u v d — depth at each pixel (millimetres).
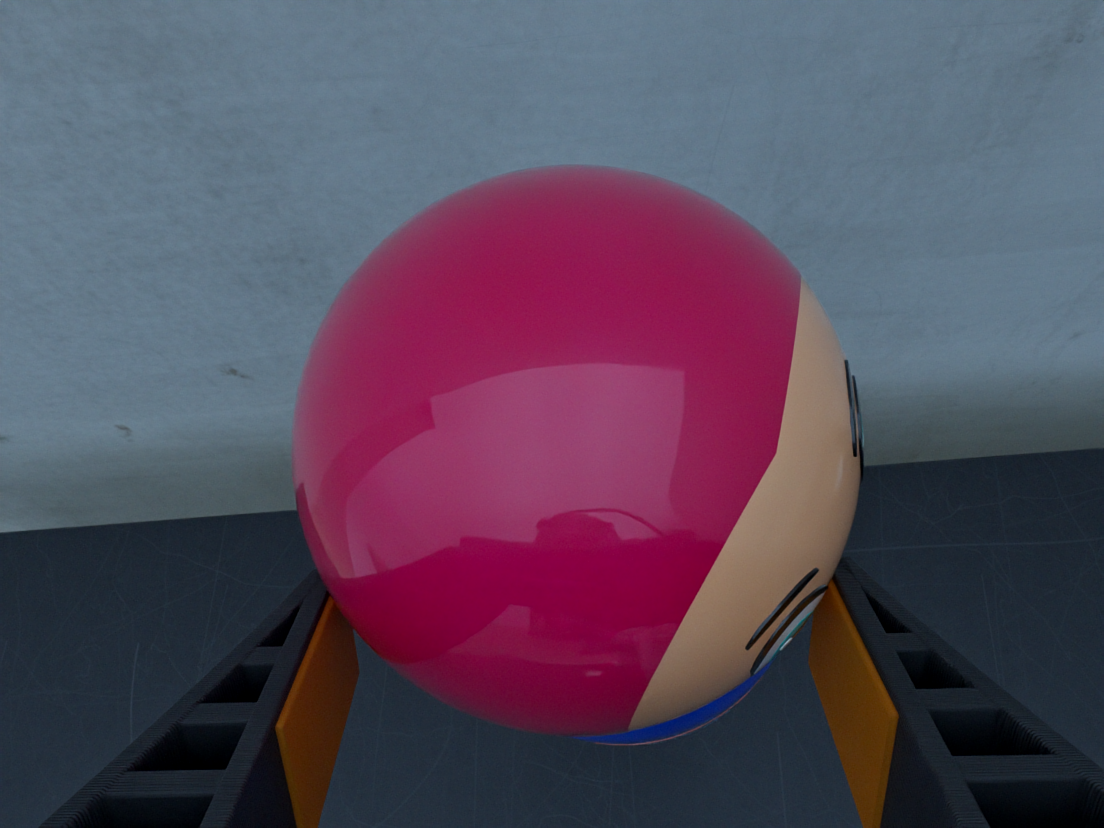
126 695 513
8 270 445
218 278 461
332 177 396
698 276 108
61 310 479
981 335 559
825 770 476
